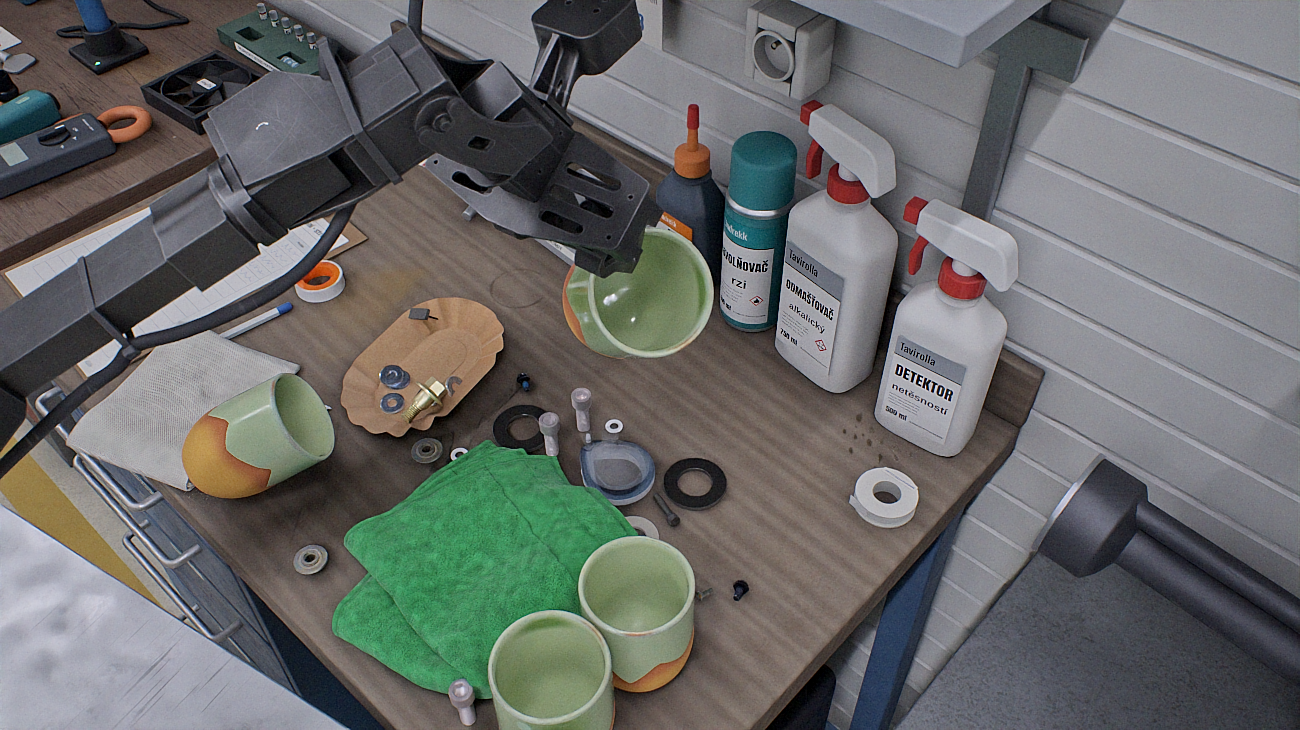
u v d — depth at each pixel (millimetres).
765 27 917
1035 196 873
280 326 1107
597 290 778
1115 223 835
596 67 585
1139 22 737
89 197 1290
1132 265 845
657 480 967
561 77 587
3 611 881
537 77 580
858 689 1531
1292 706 857
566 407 1027
